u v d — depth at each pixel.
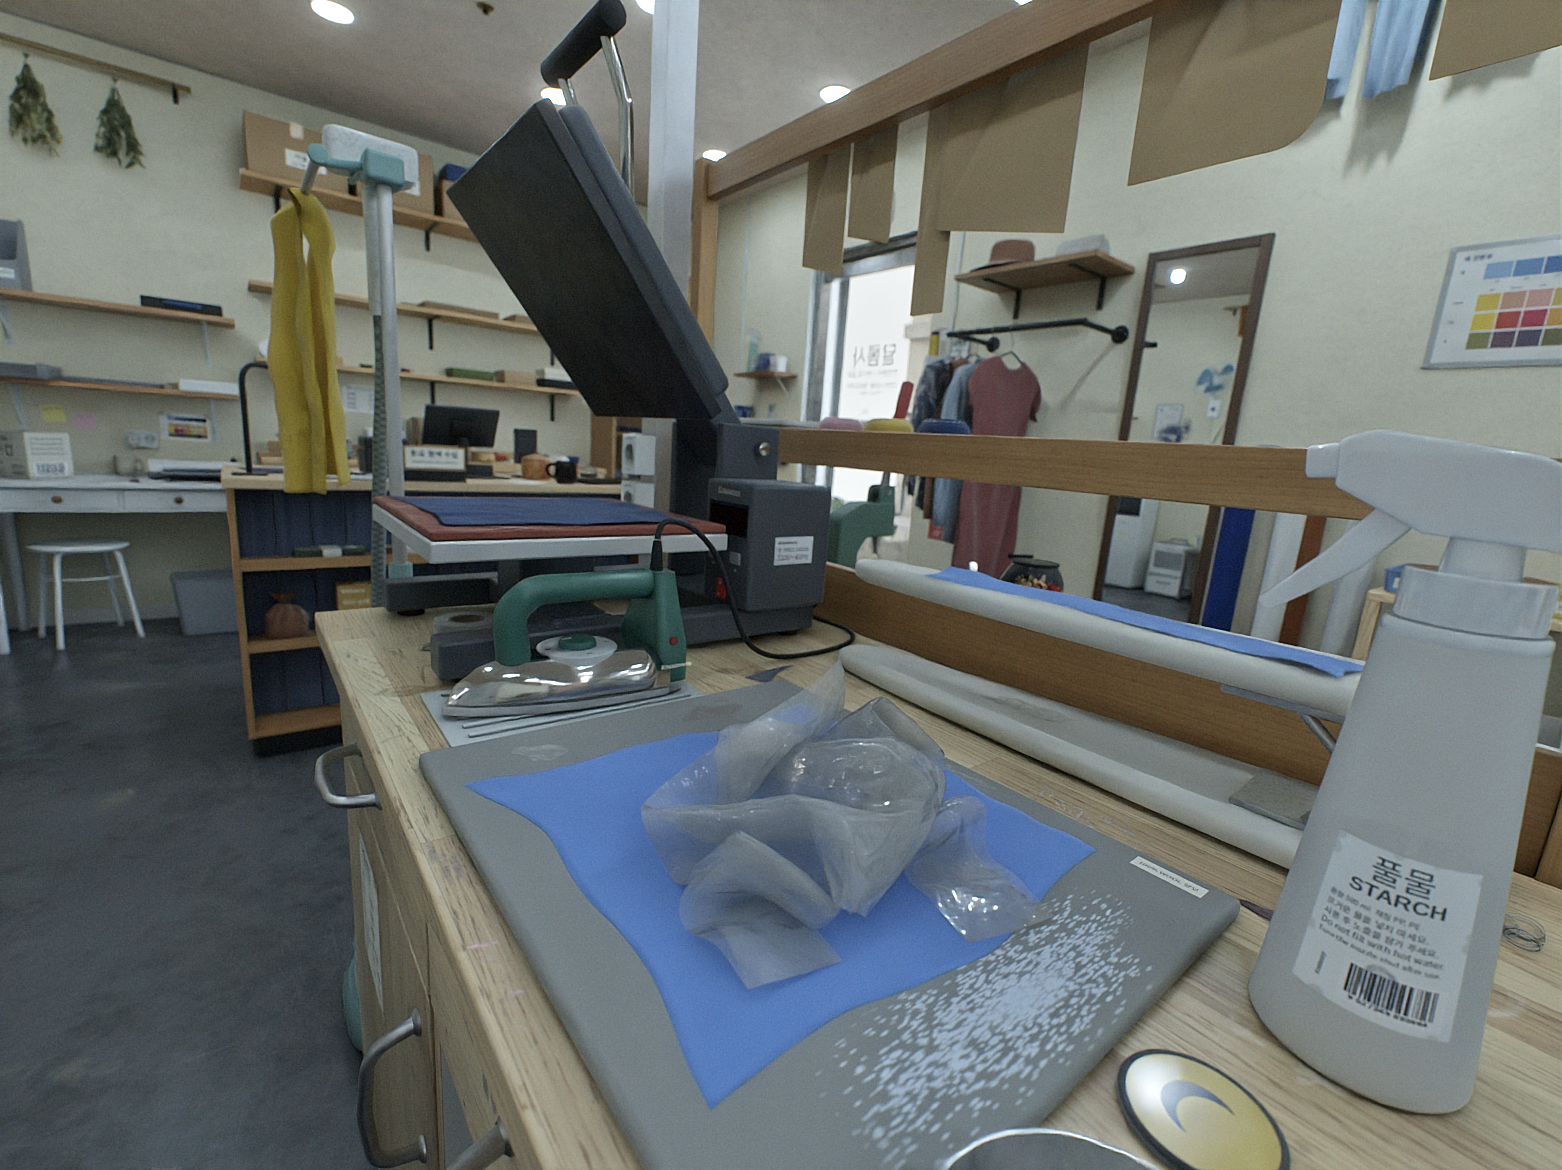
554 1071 0.267
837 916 0.349
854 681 0.743
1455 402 1.936
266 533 2.198
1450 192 1.914
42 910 1.488
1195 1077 0.280
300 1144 1.050
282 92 3.427
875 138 0.935
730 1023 0.279
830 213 1.031
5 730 2.263
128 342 3.288
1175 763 0.534
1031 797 0.513
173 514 3.513
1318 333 2.167
